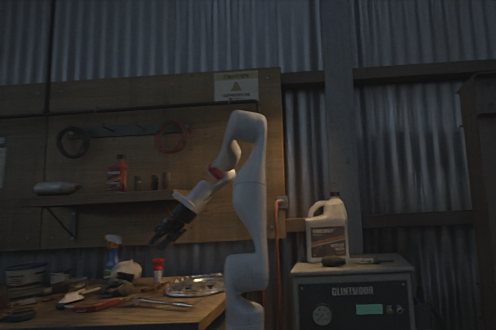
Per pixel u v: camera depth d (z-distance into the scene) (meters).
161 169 1.774
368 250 1.795
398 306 1.287
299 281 1.323
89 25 2.055
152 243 1.120
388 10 1.952
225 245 1.836
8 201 1.794
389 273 1.312
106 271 1.593
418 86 1.885
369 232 1.806
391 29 1.942
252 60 1.971
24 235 1.766
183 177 1.762
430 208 1.793
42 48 2.037
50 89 1.866
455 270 1.752
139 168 1.781
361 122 1.888
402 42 1.921
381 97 1.886
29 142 1.832
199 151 1.776
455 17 1.923
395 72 1.797
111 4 2.059
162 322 1.013
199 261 1.834
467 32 1.914
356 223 1.703
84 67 2.015
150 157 1.785
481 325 1.717
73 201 1.538
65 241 1.750
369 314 1.287
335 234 1.505
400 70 1.797
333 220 1.511
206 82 1.824
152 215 1.744
